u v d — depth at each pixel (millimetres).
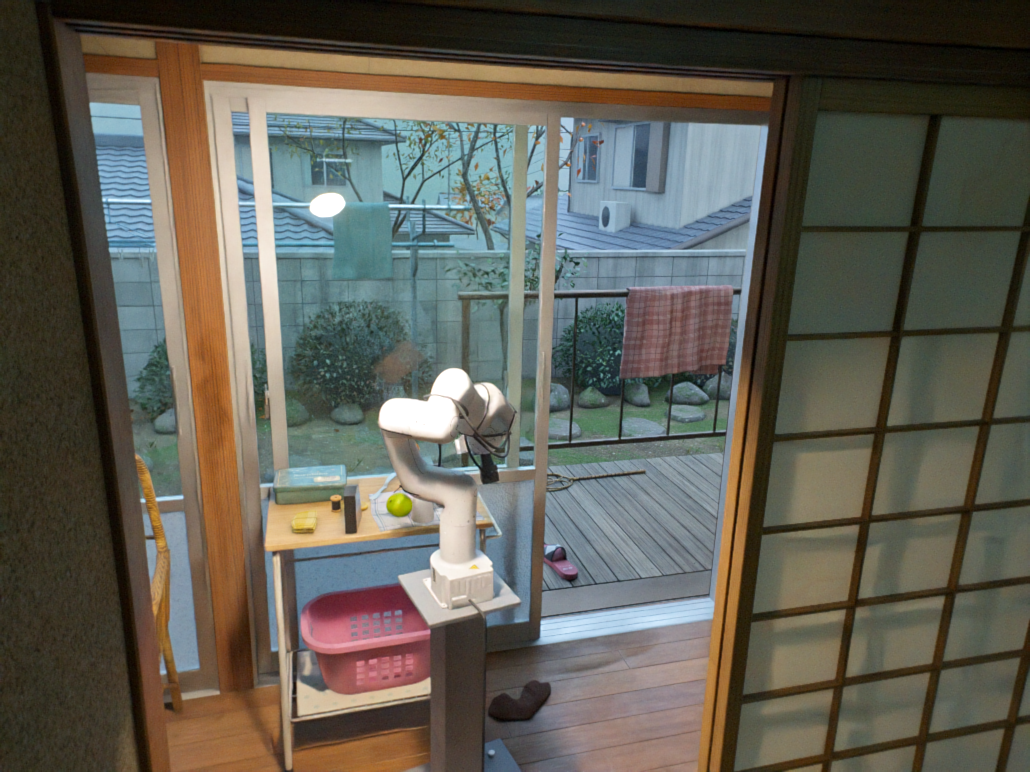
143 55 1864
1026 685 1447
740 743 1290
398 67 2025
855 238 1078
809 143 987
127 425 910
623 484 4032
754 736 1294
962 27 964
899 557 1272
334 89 1995
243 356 2165
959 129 1075
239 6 758
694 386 6814
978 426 1238
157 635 1899
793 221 1013
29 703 607
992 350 1202
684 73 979
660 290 4035
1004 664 1415
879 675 1322
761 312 1068
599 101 2183
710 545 3387
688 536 3466
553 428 5865
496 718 2287
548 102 2154
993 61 1007
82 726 735
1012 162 1114
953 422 1212
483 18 821
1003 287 1173
